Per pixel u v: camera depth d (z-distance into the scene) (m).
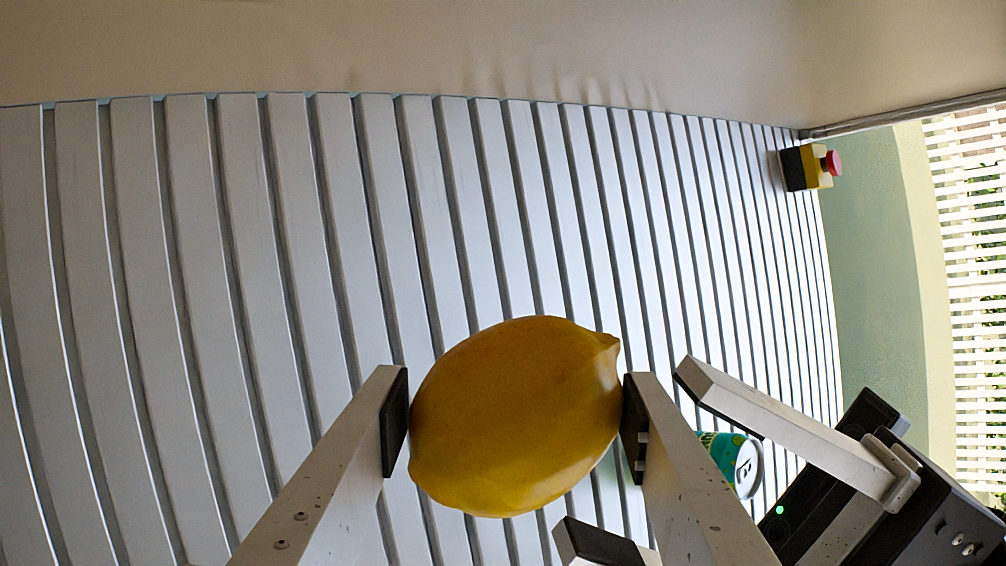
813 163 0.884
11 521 0.289
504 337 0.177
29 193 0.313
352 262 0.452
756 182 0.855
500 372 0.169
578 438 0.166
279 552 0.098
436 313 0.495
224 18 0.289
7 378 0.298
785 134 0.944
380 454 0.161
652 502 0.147
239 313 0.408
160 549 0.345
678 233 0.712
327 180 0.445
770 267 0.858
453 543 0.485
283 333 0.414
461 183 0.520
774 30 0.442
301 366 0.433
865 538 0.223
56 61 0.273
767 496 0.815
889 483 0.209
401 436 0.180
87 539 0.317
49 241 0.321
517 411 0.162
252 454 0.392
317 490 0.119
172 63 0.326
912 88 0.697
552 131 0.594
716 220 0.770
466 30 0.378
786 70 0.572
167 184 0.381
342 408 0.437
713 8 0.387
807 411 0.913
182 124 0.378
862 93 0.714
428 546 0.484
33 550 0.294
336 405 0.434
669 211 0.707
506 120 0.564
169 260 0.380
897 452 0.227
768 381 0.832
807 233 0.960
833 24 0.431
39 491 0.311
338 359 0.438
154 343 0.359
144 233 0.359
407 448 0.467
